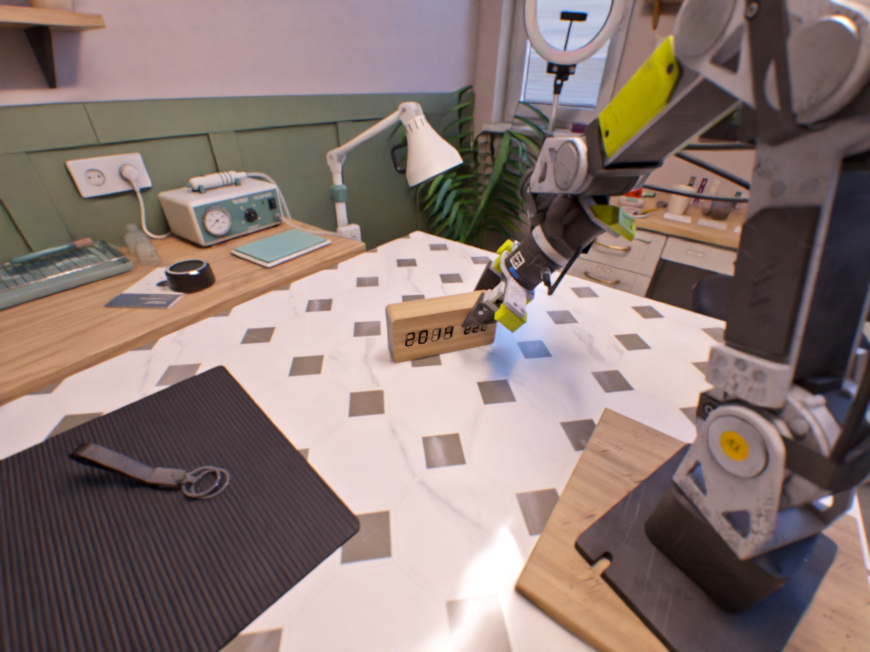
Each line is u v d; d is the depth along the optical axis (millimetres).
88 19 675
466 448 390
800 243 183
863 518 1238
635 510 314
